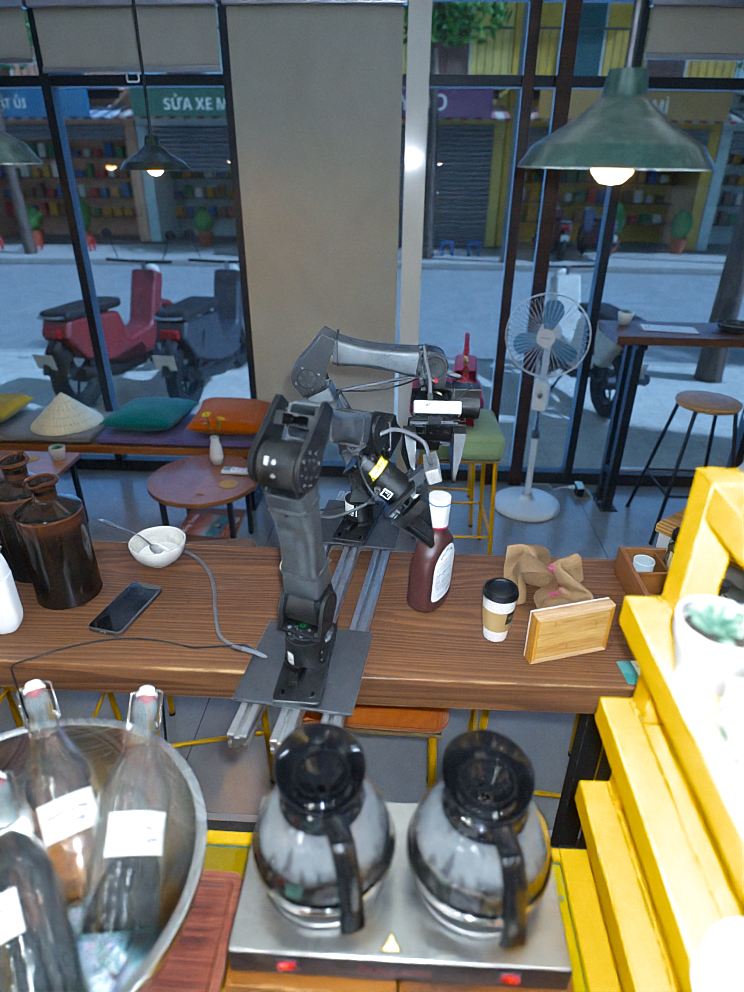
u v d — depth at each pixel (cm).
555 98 299.9
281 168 321.3
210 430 343.3
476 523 356.8
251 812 197.6
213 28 294.5
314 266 343.3
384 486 110.3
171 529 138.4
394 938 68.3
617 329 328.1
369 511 140.2
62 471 319.3
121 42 298.8
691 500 64.7
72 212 339.2
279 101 307.3
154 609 121.4
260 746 220.1
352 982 69.0
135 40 298.1
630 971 66.1
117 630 114.3
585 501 380.9
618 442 352.0
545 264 335.6
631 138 75.4
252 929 68.9
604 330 337.4
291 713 95.7
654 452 351.6
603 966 80.0
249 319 362.0
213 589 125.8
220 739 194.9
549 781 208.4
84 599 122.1
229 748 219.2
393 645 113.0
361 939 68.2
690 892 57.8
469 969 66.3
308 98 306.1
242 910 70.7
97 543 142.0
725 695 50.4
